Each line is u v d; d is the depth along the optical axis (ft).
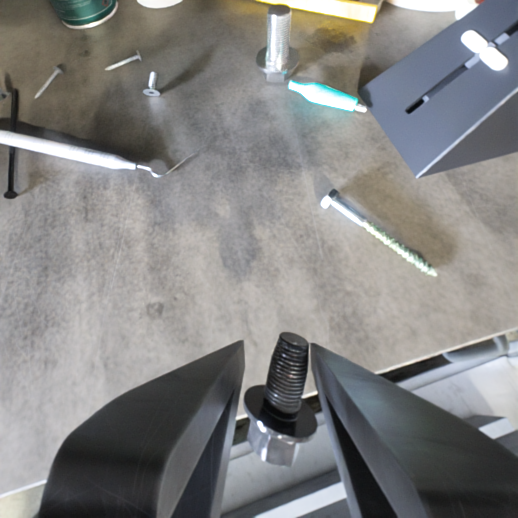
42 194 0.792
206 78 0.939
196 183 0.756
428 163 0.682
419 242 0.625
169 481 0.189
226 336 0.579
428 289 0.580
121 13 1.174
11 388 0.576
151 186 0.767
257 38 1.007
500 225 0.624
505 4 0.616
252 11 1.085
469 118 0.635
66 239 0.719
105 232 0.717
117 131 0.872
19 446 0.530
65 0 1.058
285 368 0.363
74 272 0.676
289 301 0.598
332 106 0.813
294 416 0.362
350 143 0.764
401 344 0.541
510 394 2.301
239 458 2.286
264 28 1.030
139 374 0.563
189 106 0.889
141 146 0.834
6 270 0.697
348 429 0.269
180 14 1.126
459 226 0.632
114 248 0.694
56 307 0.642
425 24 0.951
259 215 0.695
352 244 0.639
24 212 0.770
